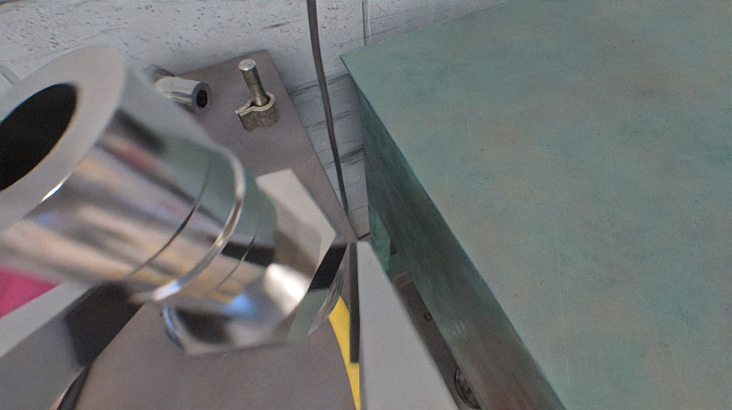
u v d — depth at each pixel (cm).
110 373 27.5
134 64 42.2
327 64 53.3
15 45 36.1
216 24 42.4
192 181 5.8
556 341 26.5
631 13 46.2
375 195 62.5
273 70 44.7
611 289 28.3
